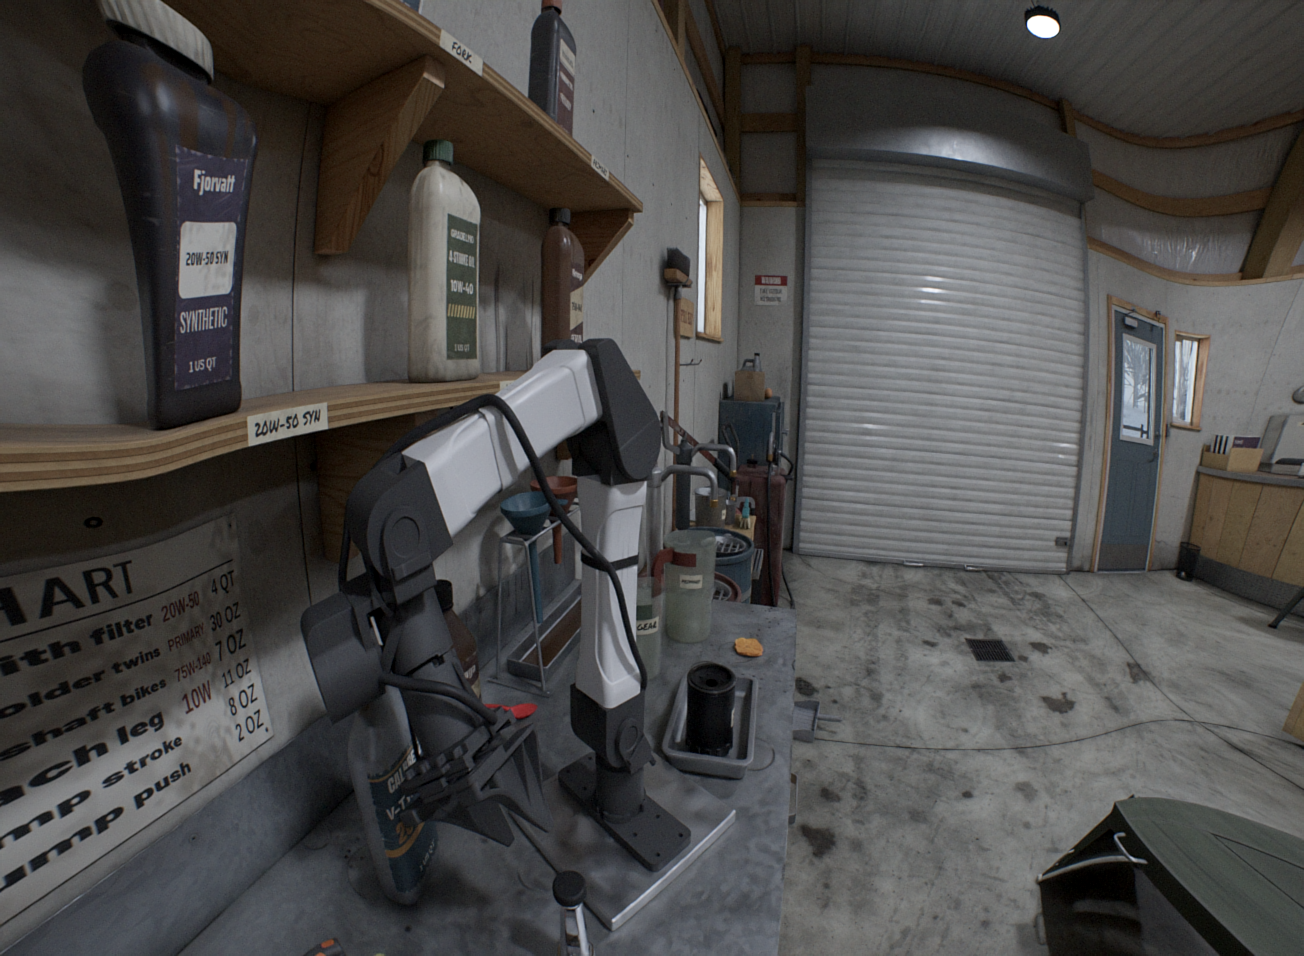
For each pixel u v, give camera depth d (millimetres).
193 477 367
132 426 255
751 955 460
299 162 479
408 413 473
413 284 570
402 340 716
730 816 629
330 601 354
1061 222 3730
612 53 1418
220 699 384
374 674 353
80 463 164
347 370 612
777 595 3289
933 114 3666
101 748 269
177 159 213
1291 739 1672
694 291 2750
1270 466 3265
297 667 531
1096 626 3051
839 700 2636
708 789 697
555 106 802
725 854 591
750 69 4503
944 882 1498
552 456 1235
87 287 257
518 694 888
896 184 4138
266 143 413
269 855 410
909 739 2295
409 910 460
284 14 282
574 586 1339
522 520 878
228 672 406
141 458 186
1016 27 2885
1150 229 3470
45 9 251
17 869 254
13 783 248
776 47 4305
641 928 492
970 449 4232
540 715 838
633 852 565
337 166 504
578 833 593
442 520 386
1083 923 1049
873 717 2482
